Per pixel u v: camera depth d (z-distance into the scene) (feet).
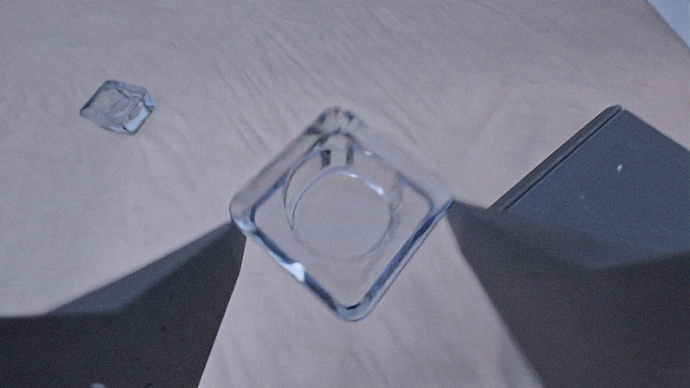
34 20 1.464
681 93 1.299
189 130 1.178
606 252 0.192
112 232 0.988
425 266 0.951
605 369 0.180
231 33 1.439
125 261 0.946
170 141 1.154
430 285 0.925
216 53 1.375
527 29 1.479
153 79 1.298
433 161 1.127
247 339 0.852
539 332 0.229
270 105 1.240
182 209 1.028
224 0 1.554
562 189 0.951
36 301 0.890
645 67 1.369
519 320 0.250
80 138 1.155
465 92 1.286
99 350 0.166
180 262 0.235
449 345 0.851
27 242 0.970
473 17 1.516
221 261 0.294
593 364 0.187
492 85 1.307
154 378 0.205
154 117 1.205
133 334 0.189
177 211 1.024
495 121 1.217
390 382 0.810
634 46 1.432
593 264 0.177
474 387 0.807
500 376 0.819
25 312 0.876
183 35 1.428
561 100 1.272
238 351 0.838
